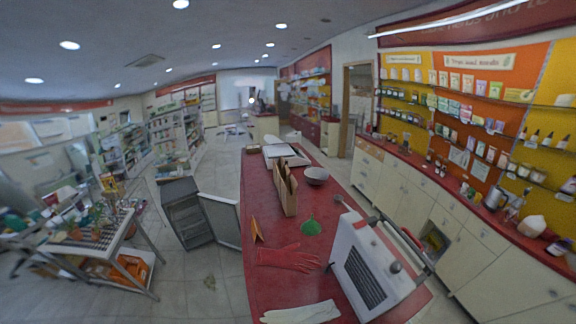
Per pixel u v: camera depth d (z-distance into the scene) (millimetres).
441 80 918
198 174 3158
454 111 884
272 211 812
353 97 7489
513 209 317
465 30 454
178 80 6240
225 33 2374
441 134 1187
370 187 2189
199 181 2898
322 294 416
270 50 4446
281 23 2262
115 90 2614
